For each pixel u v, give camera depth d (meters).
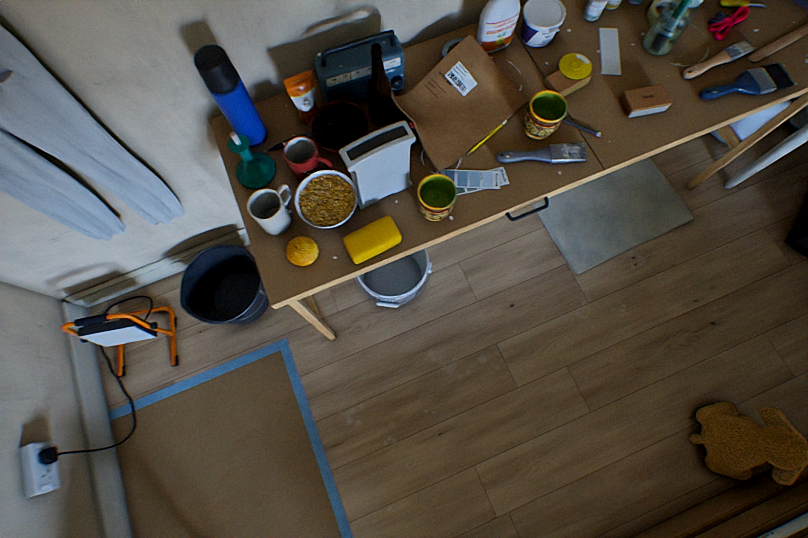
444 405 1.601
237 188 1.048
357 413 1.605
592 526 1.465
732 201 1.800
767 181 1.821
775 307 1.662
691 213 1.791
